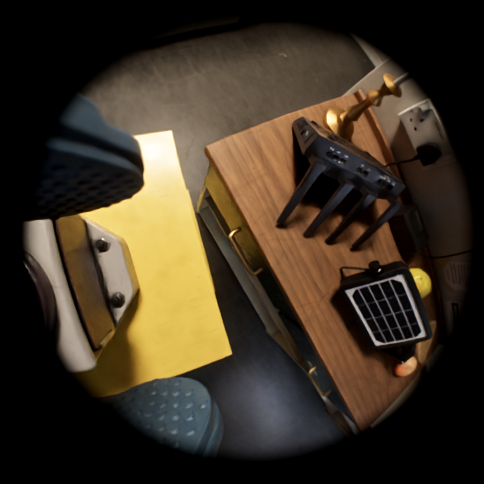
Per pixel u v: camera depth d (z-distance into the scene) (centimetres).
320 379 56.5
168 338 38.4
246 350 120.7
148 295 37.6
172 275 39.1
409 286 31.6
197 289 40.5
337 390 44.7
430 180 43.8
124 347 35.7
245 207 37.5
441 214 45.1
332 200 34.8
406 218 44.4
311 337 41.2
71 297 20.2
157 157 38.8
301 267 40.8
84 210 5.3
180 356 38.9
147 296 37.5
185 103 113.8
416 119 37.3
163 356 37.9
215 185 44.7
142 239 37.6
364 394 46.0
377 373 47.4
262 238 38.4
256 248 42.7
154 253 38.2
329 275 42.9
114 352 35.0
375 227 39.5
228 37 123.5
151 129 107.6
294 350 86.7
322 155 32.4
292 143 41.1
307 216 41.6
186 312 39.7
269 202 39.1
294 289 40.2
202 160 116.2
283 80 135.4
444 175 40.1
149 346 37.2
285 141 40.6
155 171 38.7
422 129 37.3
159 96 109.1
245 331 120.9
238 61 125.1
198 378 111.1
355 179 35.5
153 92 108.0
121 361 35.3
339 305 43.6
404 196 50.8
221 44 121.7
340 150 31.7
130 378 35.6
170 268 39.0
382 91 31.8
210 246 116.1
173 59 111.7
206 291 41.0
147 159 38.2
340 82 152.9
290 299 39.9
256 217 38.1
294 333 53.6
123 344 35.7
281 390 127.3
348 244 44.8
